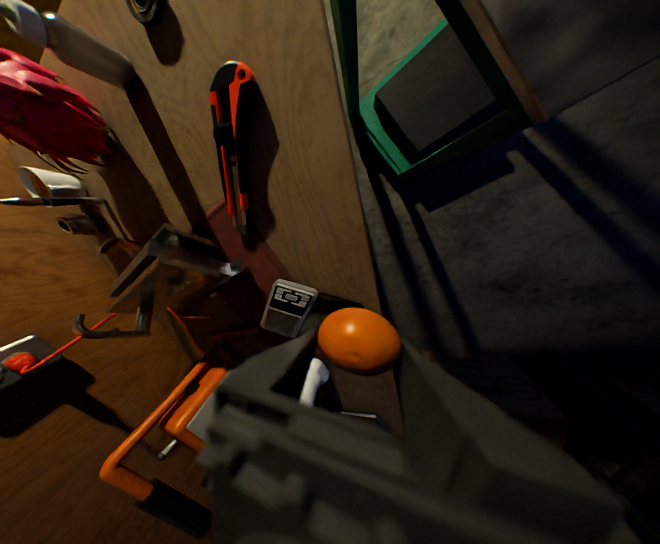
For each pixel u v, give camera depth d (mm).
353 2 285
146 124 207
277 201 203
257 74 151
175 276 196
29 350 301
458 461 55
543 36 135
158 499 199
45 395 329
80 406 363
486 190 739
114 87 197
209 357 322
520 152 656
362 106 635
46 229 362
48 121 174
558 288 830
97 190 295
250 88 150
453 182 760
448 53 465
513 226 769
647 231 654
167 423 238
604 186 633
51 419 331
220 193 222
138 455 428
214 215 240
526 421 822
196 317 396
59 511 322
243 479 50
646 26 121
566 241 739
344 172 167
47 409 329
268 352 93
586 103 561
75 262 390
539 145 634
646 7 118
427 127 547
